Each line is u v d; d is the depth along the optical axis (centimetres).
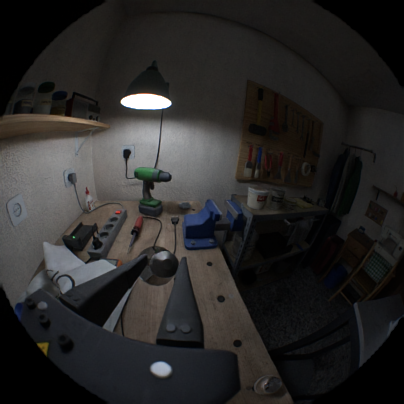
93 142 53.1
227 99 62.7
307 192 110.3
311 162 92.8
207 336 17.7
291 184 96.2
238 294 28.1
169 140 66.0
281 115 70.2
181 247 42.5
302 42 32.0
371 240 66.6
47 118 10.9
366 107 51.6
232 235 105.7
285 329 66.1
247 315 22.5
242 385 6.7
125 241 39.9
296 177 88.7
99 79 36.8
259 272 117.6
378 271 34.2
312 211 77.7
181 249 41.7
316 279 112.9
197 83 55.1
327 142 92.5
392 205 43.9
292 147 82.3
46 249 16.3
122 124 54.9
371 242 63.5
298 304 87.5
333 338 37.3
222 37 40.7
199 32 36.6
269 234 111.1
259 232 113.0
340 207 89.5
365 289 42.8
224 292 28.6
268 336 63.3
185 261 11.7
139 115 55.7
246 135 71.8
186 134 66.9
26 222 12.9
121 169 65.0
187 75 51.7
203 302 25.5
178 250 41.0
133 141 60.8
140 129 59.2
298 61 52.6
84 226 38.9
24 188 12.2
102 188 65.5
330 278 96.5
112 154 59.9
